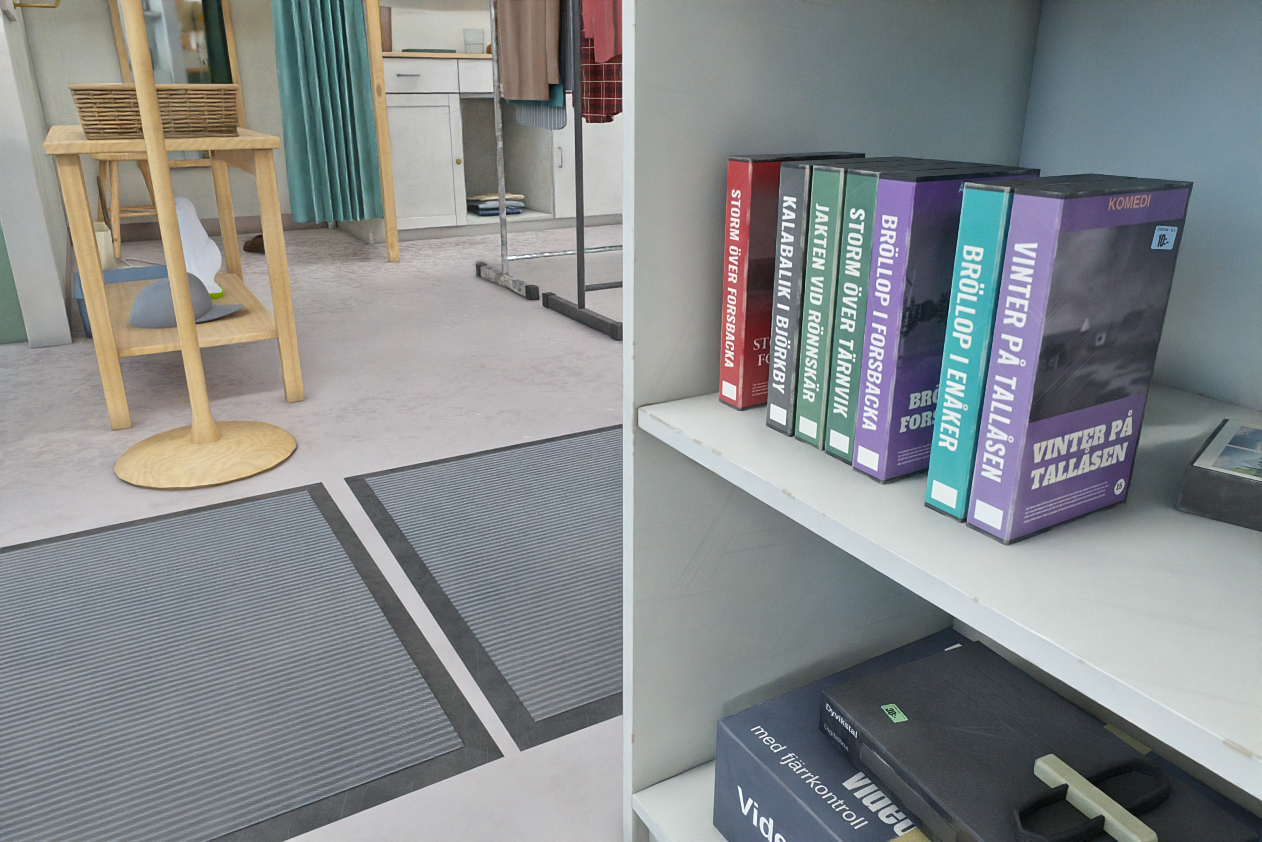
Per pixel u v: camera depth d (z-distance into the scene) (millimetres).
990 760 688
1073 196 460
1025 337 489
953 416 541
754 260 702
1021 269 484
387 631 1279
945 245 566
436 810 969
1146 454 655
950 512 556
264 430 1963
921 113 813
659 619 836
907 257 553
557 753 1053
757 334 726
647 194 696
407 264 3945
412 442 1972
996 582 486
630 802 894
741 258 703
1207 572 496
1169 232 512
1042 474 521
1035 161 881
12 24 2994
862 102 775
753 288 710
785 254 654
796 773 745
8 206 2542
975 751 698
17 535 1561
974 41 819
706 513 826
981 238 502
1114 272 497
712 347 773
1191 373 787
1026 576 492
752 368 734
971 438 533
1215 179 743
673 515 807
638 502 782
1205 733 375
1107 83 807
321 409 2172
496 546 1516
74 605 1342
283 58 3600
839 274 612
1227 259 746
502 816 962
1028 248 478
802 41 726
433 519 1610
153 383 2361
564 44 3108
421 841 930
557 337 2799
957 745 704
